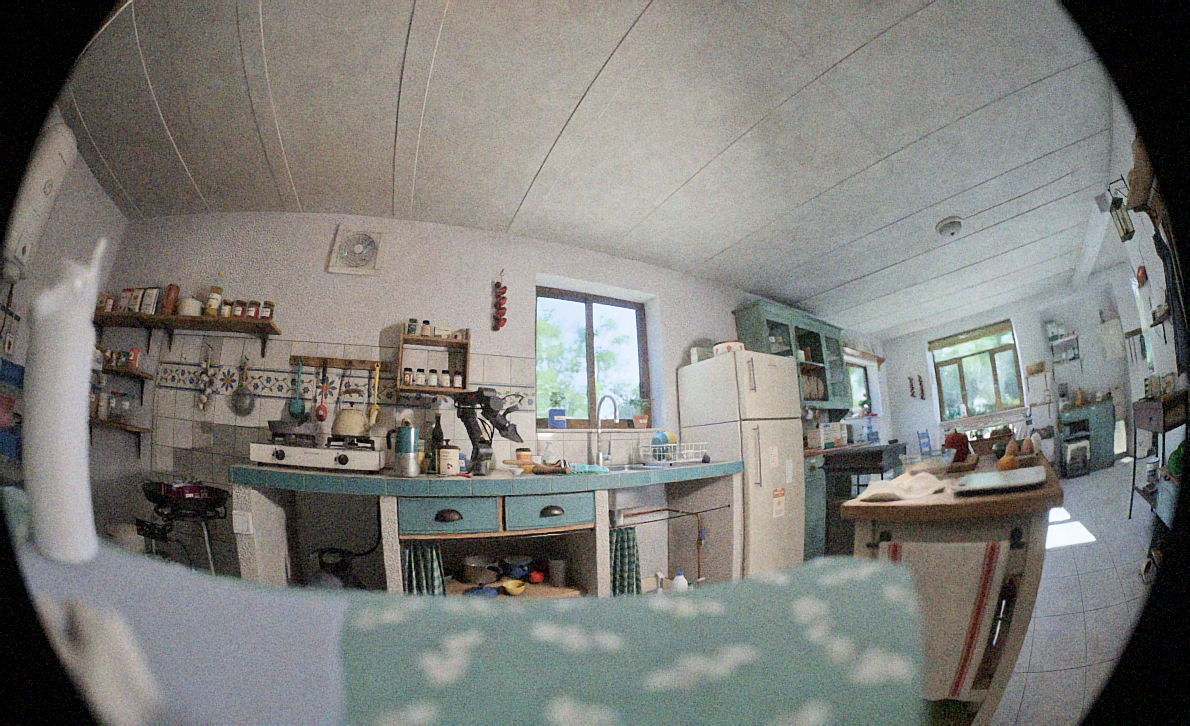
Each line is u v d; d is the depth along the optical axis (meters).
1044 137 0.532
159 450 1.038
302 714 0.082
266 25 0.510
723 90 1.141
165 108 0.514
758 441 1.934
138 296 0.951
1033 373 2.217
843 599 0.202
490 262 2.147
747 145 1.435
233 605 0.148
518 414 2.052
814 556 2.324
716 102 1.211
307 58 0.746
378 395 1.731
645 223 2.151
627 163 1.631
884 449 1.667
